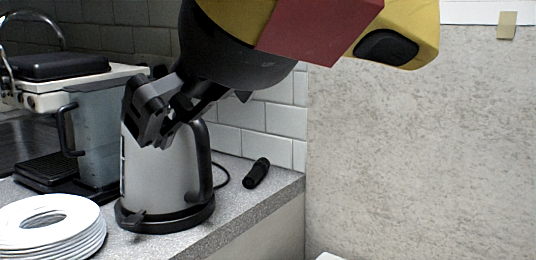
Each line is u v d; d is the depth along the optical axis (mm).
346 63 847
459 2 704
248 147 1048
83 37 1346
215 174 973
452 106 750
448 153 773
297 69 911
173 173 722
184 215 744
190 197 723
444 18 723
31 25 1514
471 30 705
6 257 604
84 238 652
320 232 986
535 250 728
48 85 807
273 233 895
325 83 885
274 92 961
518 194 723
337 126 892
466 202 776
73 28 1366
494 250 767
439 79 752
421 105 781
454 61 731
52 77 815
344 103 870
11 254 604
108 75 904
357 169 889
